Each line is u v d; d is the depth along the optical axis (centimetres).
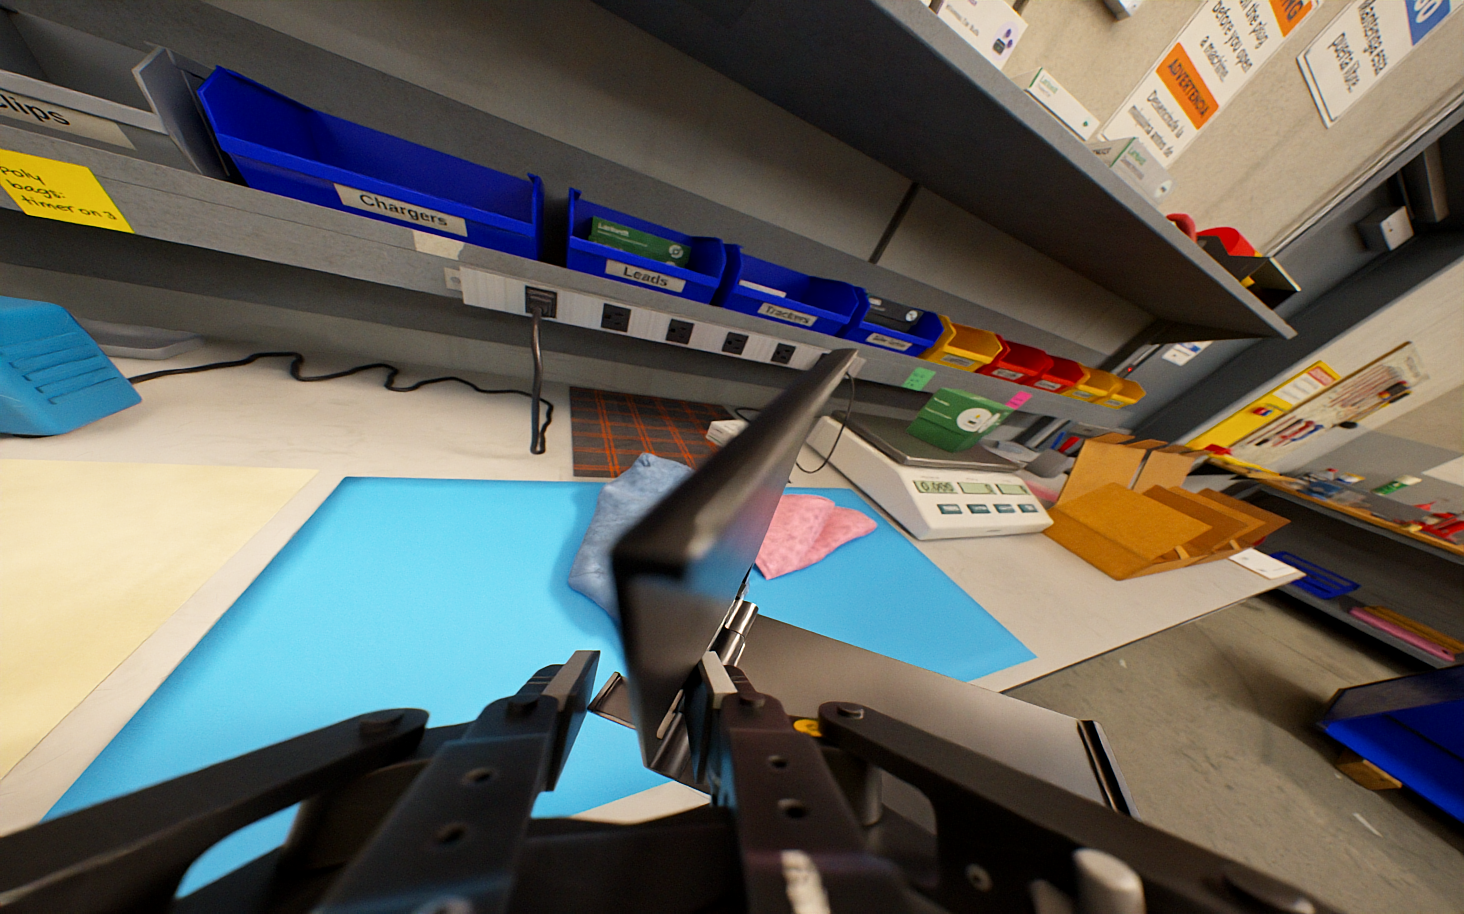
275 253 33.3
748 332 49.9
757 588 34.2
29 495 24.4
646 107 44.5
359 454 36.4
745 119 47.8
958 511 51.0
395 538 28.8
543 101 41.9
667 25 37.8
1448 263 121.6
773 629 16.2
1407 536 218.2
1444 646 225.5
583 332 61.9
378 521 29.8
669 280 45.7
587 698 9.8
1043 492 80.6
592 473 44.0
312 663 20.3
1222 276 62.4
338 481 32.6
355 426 40.2
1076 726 14.5
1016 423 122.7
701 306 47.5
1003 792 5.0
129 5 31.3
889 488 53.3
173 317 47.0
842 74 37.4
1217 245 70.0
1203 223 81.5
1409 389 202.1
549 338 61.1
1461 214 113.5
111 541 23.2
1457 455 241.3
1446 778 137.7
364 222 33.3
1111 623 44.8
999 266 75.3
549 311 37.8
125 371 38.3
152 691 17.8
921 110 39.4
